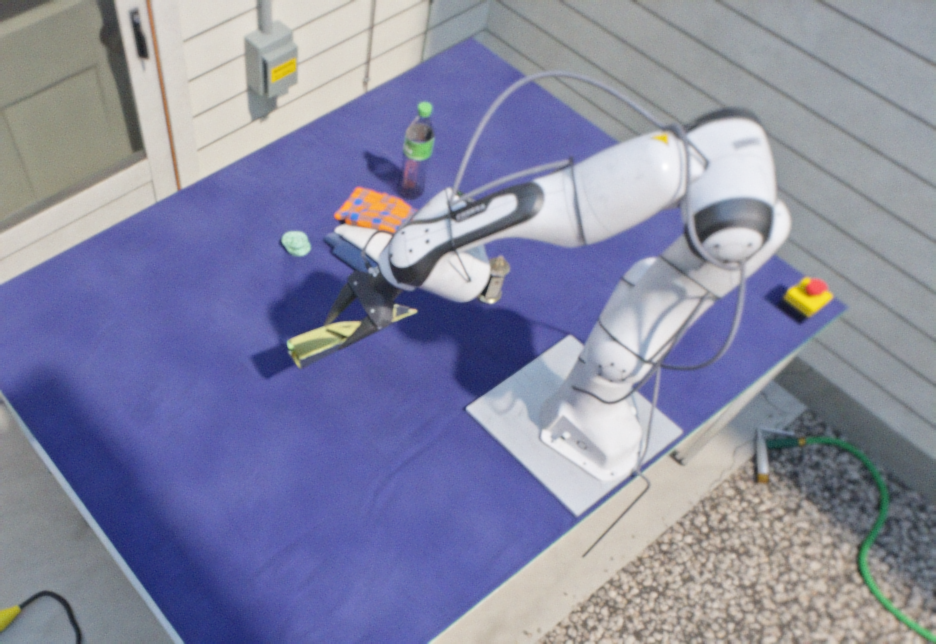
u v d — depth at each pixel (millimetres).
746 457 2490
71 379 1703
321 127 2065
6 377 1706
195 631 1449
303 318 1778
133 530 1541
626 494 2431
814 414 2563
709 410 1667
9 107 1840
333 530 1541
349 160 2009
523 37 2641
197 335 1757
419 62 2659
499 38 2723
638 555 2339
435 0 2485
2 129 1869
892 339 2229
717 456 2492
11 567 2322
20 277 1833
